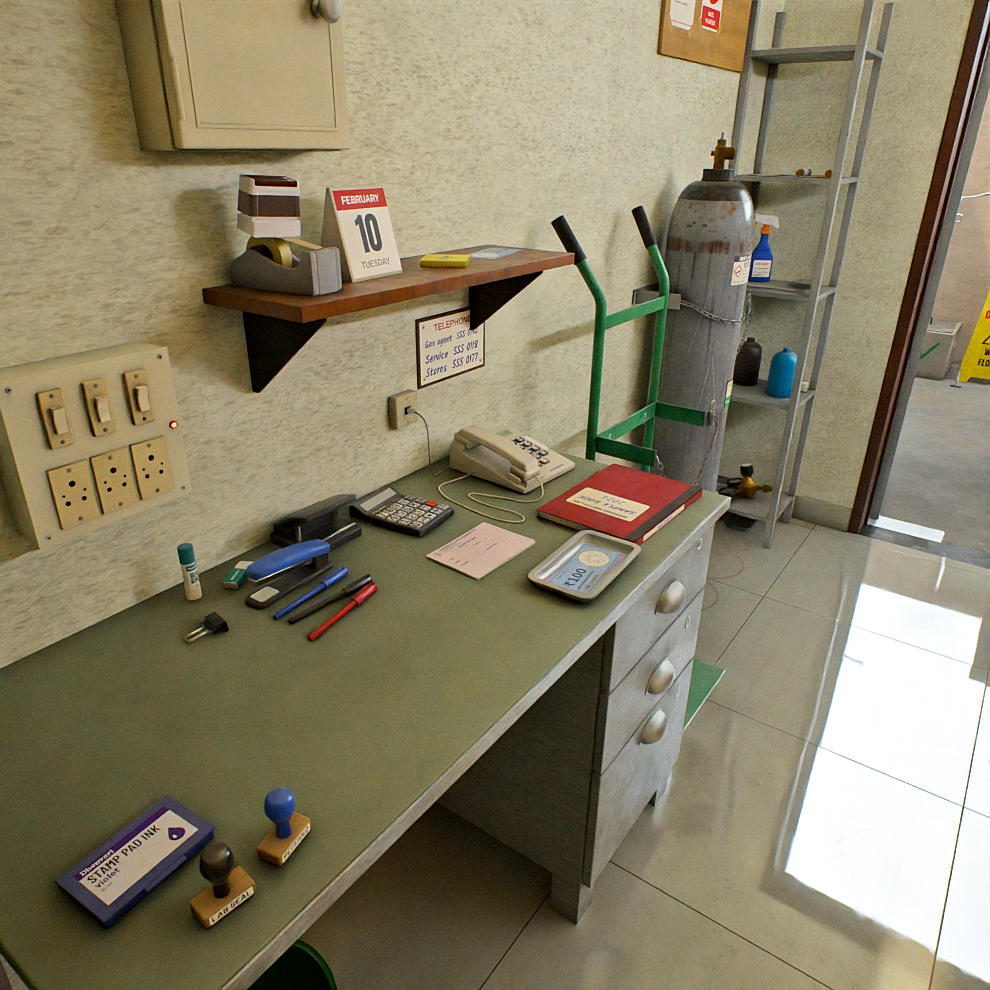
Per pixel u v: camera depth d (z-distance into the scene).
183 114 0.840
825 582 2.570
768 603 2.447
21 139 0.798
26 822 0.713
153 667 0.924
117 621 1.012
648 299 2.075
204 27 0.840
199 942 0.608
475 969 1.350
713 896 1.487
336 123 1.018
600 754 1.237
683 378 2.130
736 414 3.017
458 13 1.270
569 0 1.511
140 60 0.844
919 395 4.543
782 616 2.380
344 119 1.029
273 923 0.624
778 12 2.405
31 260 0.836
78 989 0.573
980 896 1.494
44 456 0.842
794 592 2.510
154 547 1.057
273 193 0.956
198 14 0.831
